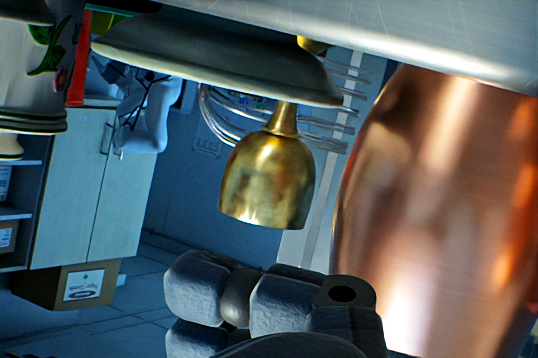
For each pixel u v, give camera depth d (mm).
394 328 419
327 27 268
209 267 276
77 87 837
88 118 4752
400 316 417
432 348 418
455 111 401
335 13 266
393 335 420
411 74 417
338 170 2091
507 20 248
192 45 376
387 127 415
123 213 5226
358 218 421
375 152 417
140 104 4473
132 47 380
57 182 4705
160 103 4109
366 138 425
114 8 786
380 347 253
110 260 5287
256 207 551
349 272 428
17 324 5325
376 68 2035
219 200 566
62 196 4767
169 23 386
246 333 288
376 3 261
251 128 7513
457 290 408
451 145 400
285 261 2160
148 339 5841
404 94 415
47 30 582
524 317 426
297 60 392
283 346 213
